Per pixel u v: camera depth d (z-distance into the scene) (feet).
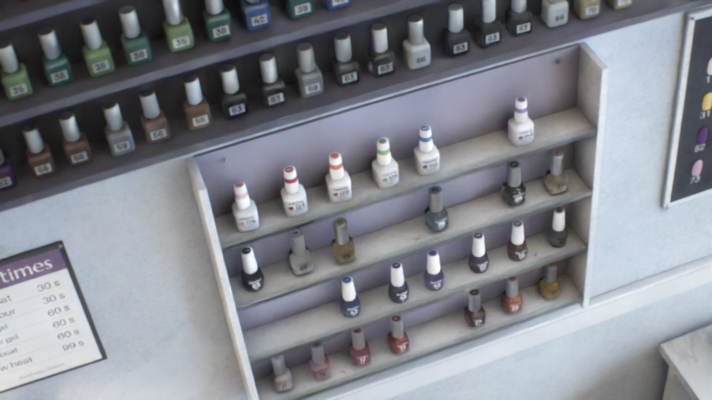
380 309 6.110
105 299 5.555
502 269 6.264
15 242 5.106
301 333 6.022
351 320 6.067
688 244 7.119
